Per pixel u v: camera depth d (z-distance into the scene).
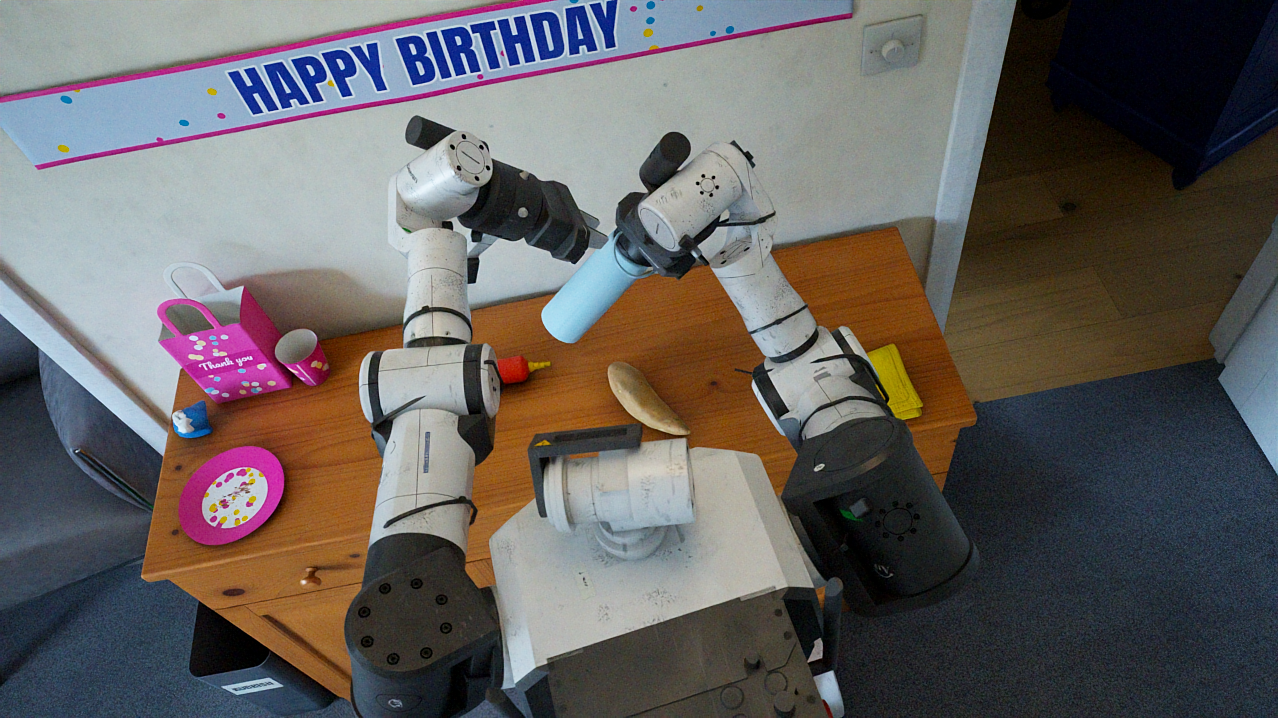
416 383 0.919
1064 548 2.145
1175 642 1.995
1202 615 2.019
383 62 1.280
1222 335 2.342
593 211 1.571
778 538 0.775
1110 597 2.068
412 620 0.756
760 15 1.304
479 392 0.919
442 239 1.007
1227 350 2.313
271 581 1.584
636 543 0.751
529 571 0.782
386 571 0.802
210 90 1.274
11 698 2.297
